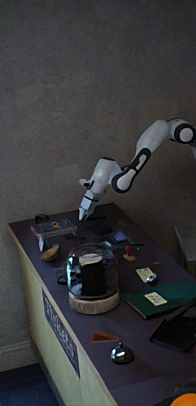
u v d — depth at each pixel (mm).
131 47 4246
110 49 4214
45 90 4174
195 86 4430
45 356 4188
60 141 4286
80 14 4107
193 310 3191
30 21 4040
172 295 3290
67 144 4304
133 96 4335
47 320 3891
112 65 4245
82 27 4132
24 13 4018
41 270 3691
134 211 4553
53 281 3567
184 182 4594
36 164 4285
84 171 4382
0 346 4555
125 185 3848
